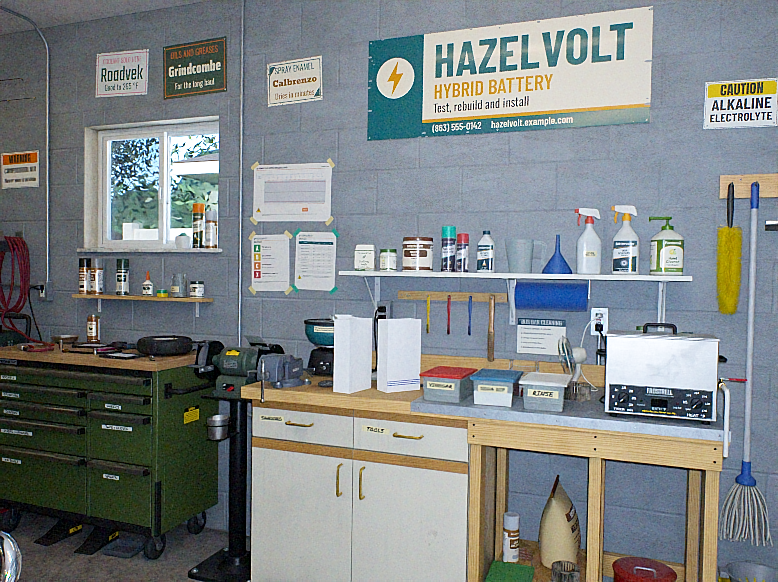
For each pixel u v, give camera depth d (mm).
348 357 2369
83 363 2964
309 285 3092
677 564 2513
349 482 2379
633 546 2594
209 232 3308
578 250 2525
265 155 3166
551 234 2684
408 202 2906
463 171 2812
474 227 2800
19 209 3765
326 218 3052
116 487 2925
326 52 3036
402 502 2305
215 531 3292
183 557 2989
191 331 3346
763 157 2402
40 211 3706
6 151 3792
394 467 2314
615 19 2571
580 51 2621
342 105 3012
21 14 3483
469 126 2792
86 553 3002
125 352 3145
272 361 2404
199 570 2815
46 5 3358
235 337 3252
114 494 2930
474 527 2213
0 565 833
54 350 3177
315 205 3071
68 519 3035
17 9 3416
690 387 1959
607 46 2584
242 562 2825
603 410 2147
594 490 2069
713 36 2453
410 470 2292
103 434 2946
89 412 2930
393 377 2415
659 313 2534
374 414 2335
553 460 2701
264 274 3180
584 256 2511
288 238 3127
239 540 2834
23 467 3131
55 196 3662
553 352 2685
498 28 2738
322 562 2426
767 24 2388
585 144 2628
